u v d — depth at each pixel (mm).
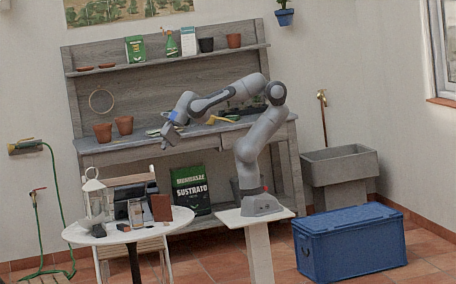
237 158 5230
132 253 5081
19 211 7184
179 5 7254
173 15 7260
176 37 7241
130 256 5087
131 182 5844
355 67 7631
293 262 6575
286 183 7623
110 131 6785
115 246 5655
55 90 7134
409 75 6782
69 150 7211
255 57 7395
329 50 7566
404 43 6776
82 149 6654
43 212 7225
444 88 6483
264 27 7427
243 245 7124
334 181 7259
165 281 5933
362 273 6123
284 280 6236
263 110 7203
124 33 7195
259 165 7555
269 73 7396
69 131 7194
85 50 7103
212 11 7322
